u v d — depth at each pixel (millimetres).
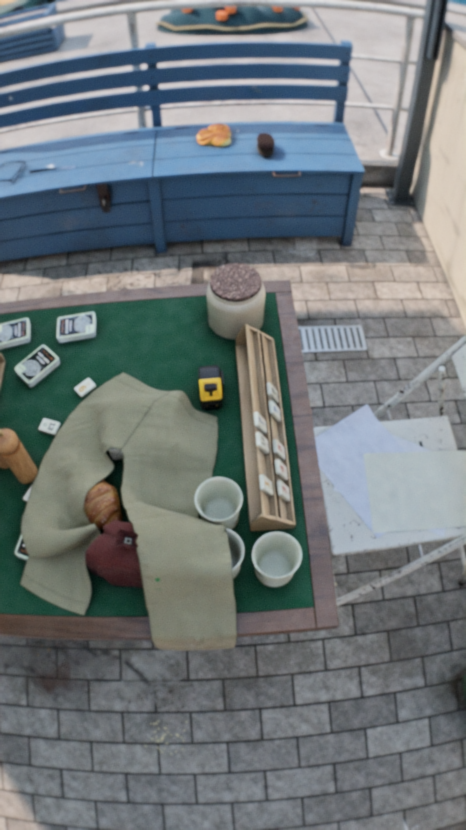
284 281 1374
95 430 1160
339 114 2298
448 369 2155
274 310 1327
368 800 1372
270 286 1365
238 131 2271
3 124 2147
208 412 1188
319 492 1097
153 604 943
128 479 1080
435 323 2274
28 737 1459
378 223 2590
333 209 2324
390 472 1429
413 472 1431
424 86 2093
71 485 1072
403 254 2482
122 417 1131
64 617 966
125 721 1509
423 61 1978
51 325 1309
